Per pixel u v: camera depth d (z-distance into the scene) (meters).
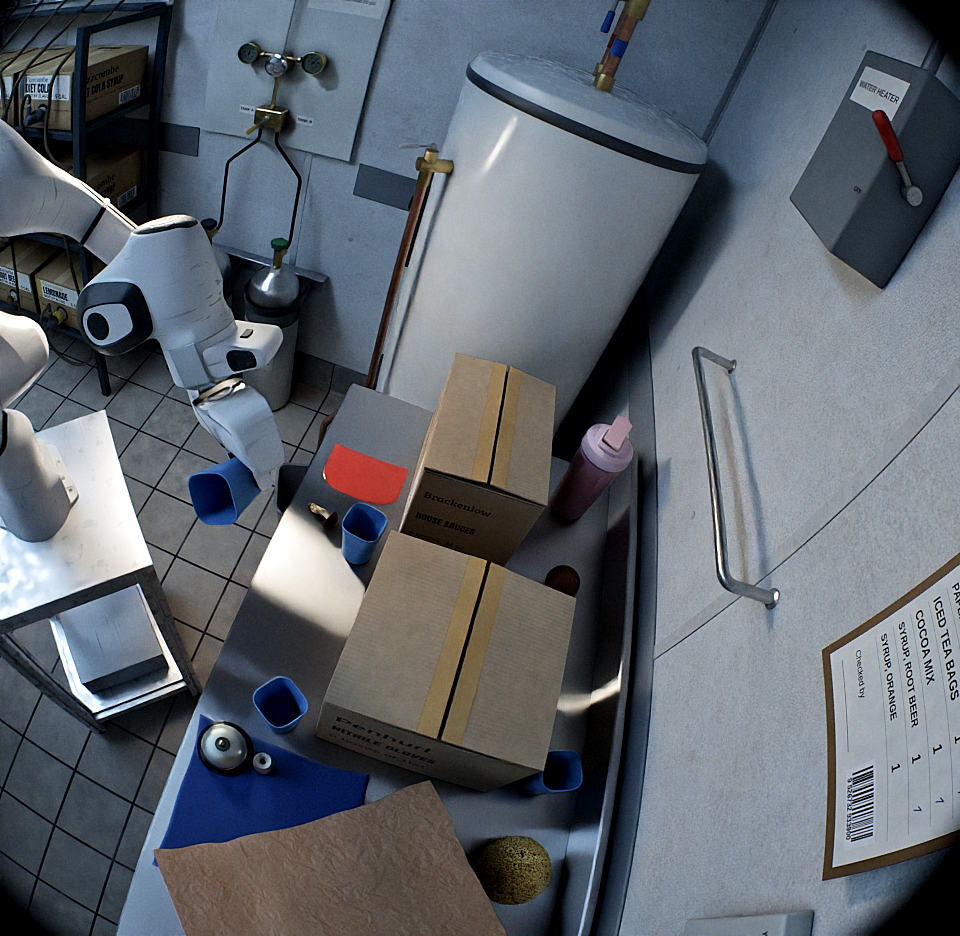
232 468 0.621
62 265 1.747
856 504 0.506
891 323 0.508
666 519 0.991
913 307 0.469
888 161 0.421
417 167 1.093
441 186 1.172
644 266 1.198
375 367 1.519
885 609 0.376
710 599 0.746
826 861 0.293
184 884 0.443
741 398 0.853
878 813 0.273
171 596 1.654
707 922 0.367
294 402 2.317
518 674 0.679
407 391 1.518
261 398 0.573
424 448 1.031
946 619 0.300
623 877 0.596
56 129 1.221
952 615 0.295
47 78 1.084
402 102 1.495
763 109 1.000
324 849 0.524
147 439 1.990
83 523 0.877
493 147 1.004
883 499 0.463
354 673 0.628
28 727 1.199
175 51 1.410
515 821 0.742
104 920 0.913
